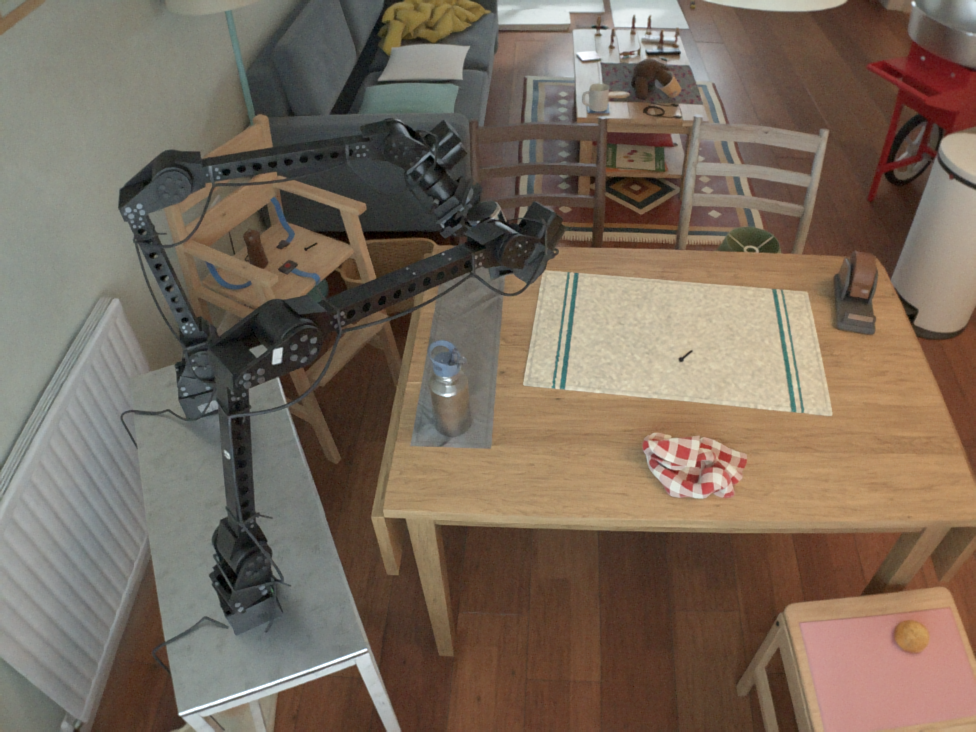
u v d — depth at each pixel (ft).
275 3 10.056
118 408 6.181
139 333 6.998
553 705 6.041
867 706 4.446
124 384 6.264
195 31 7.729
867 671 4.613
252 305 6.879
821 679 4.607
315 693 6.160
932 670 4.565
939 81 8.740
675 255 6.168
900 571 4.995
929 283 8.506
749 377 5.172
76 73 5.646
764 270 6.005
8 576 4.657
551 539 7.169
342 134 8.973
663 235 10.400
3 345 4.992
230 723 5.888
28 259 5.243
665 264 6.089
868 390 5.062
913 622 4.718
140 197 3.954
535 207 4.135
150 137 6.987
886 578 5.163
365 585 6.886
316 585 4.254
